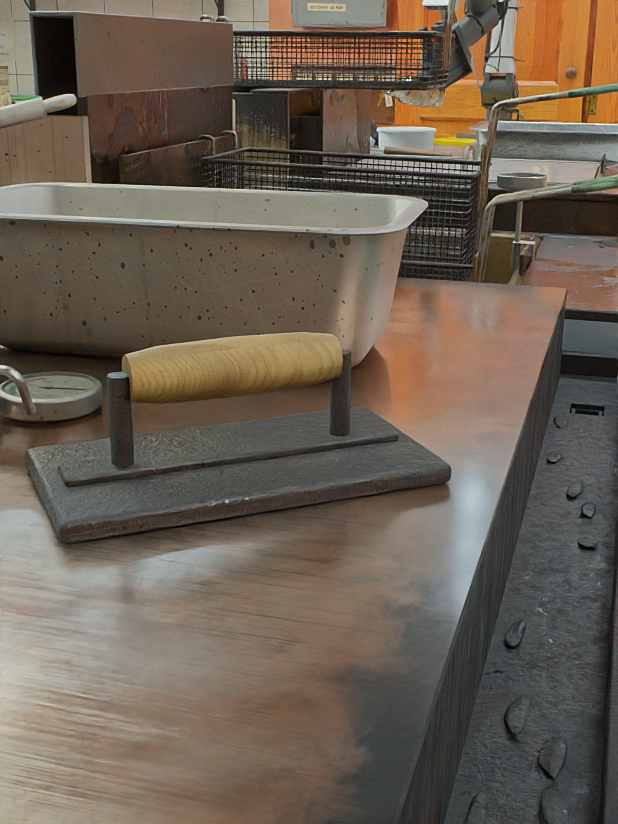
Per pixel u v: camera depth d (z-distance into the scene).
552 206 1.484
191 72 1.354
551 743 0.464
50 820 0.293
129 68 1.189
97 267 0.687
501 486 0.521
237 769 0.314
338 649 0.378
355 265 0.651
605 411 0.901
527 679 0.514
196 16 3.993
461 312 0.869
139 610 0.403
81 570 0.433
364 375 0.698
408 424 0.607
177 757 0.319
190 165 1.316
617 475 0.764
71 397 0.603
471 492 0.514
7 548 0.452
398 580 0.427
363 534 0.468
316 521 0.480
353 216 0.786
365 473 0.506
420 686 0.356
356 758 0.320
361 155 1.428
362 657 0.373
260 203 0.799
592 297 1.066
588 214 1.474
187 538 0.462
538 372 0.708
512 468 0.570
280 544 0.458
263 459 0.522
